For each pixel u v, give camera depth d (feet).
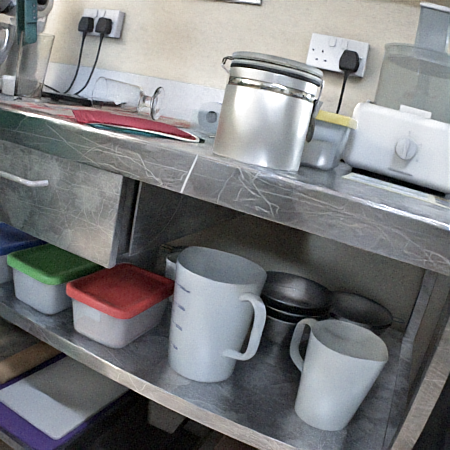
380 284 3.763
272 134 1.907
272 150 1.926
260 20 3.839
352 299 3.667
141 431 3.477
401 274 3.678
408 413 1.811
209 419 2.232
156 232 2.597
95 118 2.251
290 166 1.996
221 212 3.391
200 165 1.912
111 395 3.764
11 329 4.462
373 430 2.278
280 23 3.773
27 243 3.047
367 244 1.681
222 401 2.330
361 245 1.691
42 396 3.502
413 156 2.509
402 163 2.598
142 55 4.362
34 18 2.785
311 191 1.740
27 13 2.747
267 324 2.956
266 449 2.125
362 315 3.608
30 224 2.428
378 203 1.648
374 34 3.472
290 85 1.862
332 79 3.676
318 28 3.650
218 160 1.877
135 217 2.356
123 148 2.056
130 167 2.055
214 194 1.906
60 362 4.037
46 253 2.989
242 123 1.921
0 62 3.912
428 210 1.794
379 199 1.760
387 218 1.637
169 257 3.465
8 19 7.883
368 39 3.500
